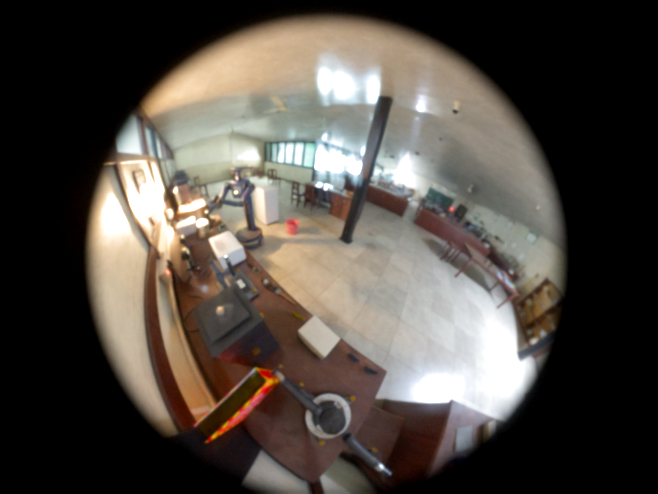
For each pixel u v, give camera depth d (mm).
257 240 2201
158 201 792
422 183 11228
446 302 2069
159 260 526
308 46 303
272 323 648
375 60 407
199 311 257
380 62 418
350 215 2588
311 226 3272
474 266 3743
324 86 1061
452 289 2406
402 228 4545
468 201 8832
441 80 358
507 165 949
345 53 376
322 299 1779
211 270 798
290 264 2166
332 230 3303
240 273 811
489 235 5399
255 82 731
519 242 2833
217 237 887
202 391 272
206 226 1066
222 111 1383
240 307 303
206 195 4153
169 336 316
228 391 344
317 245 2703
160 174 984
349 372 522
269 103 1659
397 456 274
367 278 2238
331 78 823
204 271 774
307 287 1885
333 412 275
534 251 1868
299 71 654
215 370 389
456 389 869
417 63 295
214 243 830
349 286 2037
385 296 1995
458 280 2738
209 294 664
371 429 414
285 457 192
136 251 298
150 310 259
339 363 552
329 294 1862
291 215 3577
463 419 246
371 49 291
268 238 2596
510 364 861
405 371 1140
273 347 506
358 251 2808
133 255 268
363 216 4549
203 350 432
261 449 202
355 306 1778
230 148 5441
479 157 1498
